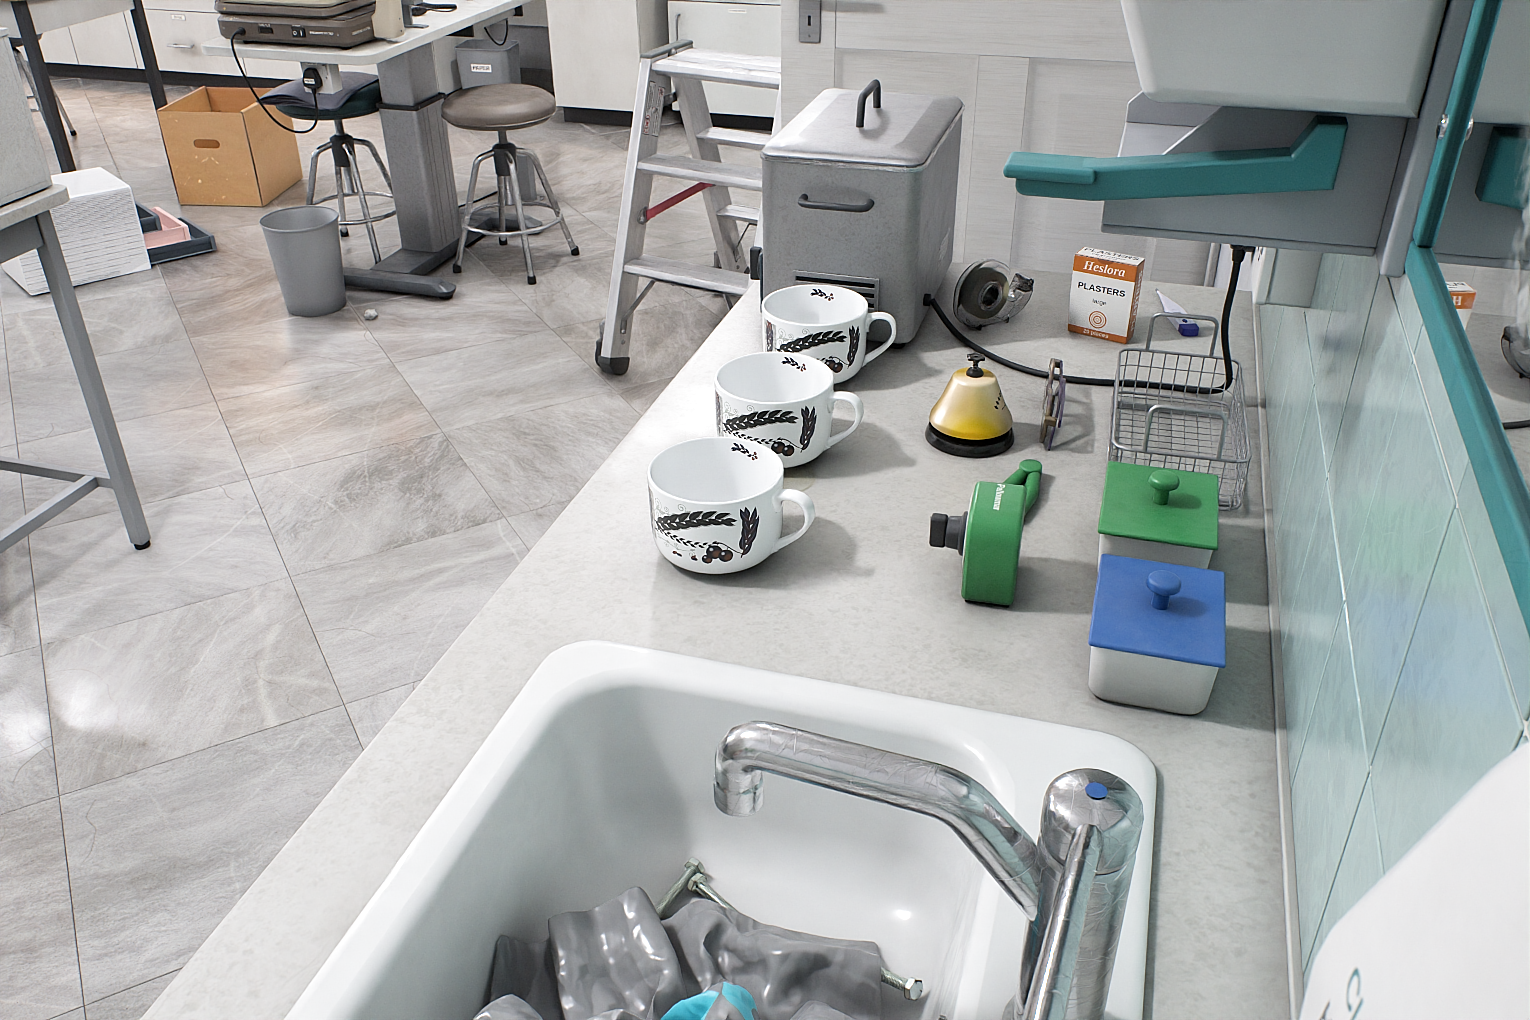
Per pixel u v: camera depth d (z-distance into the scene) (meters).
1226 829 0.786
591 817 0.914
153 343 3.572
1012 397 1.291
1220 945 0.712
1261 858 0.766
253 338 3.596
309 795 2.054
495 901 0.799
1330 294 0.951
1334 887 0.644
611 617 0.978
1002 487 0.984
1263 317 1.406
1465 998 0.180
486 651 0.943
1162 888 0.747
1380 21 0.636
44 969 1.769
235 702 2.251
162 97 4.762
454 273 4.014
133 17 4.607
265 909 0.738
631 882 0.913
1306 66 0.656
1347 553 0.741
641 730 0.916
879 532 1.078
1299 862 0.742
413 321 3.691
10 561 2.639
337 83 3.359
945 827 0.863
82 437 3.099
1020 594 0.999
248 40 3.324
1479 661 0.466
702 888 0.897
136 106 5.823
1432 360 0.606
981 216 2.700
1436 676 0.518
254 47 3.305
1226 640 0.948
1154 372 1.339
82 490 2.576
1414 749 0.535
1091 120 2.548
